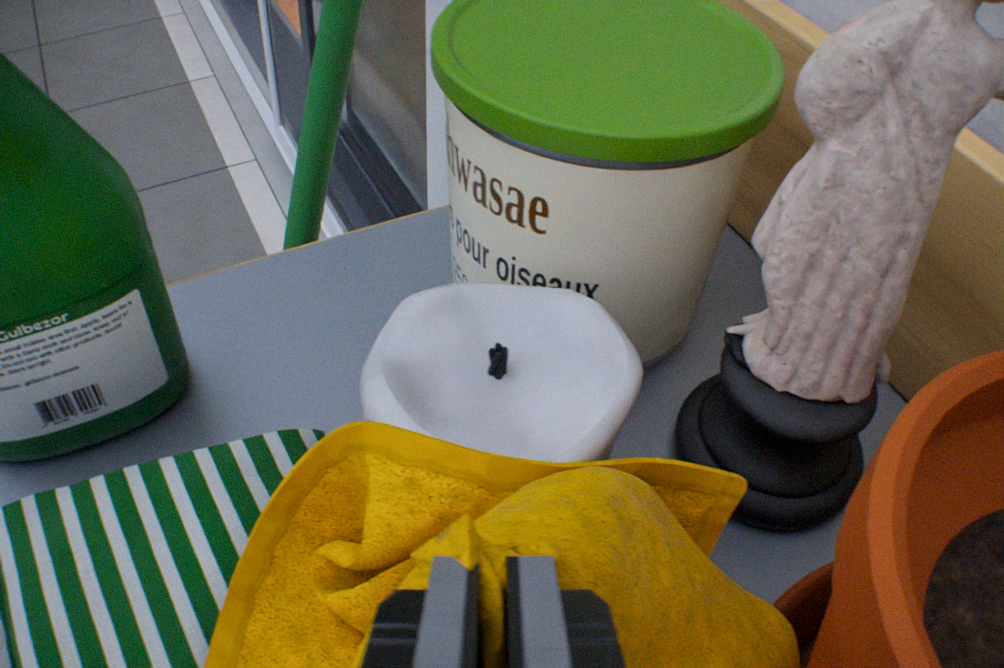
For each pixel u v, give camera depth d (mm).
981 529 178
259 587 220
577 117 236
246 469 254
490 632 112
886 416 309
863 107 191
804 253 222
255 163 1747
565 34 272
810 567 264
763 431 266
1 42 2101
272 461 257
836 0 315
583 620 109
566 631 106
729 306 346
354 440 212
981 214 258
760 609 219
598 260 268
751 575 262
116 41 2109
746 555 266
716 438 278
